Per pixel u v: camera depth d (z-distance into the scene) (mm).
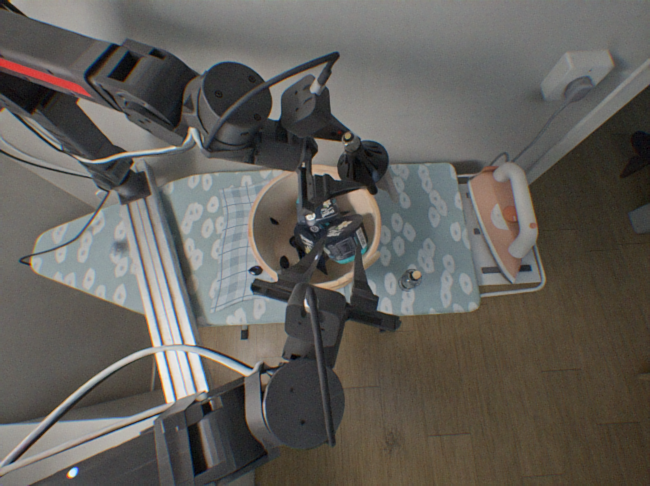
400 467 1372
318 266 702
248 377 272
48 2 471
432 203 809
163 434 263
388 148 868
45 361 890
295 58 584
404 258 762
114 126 727
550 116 779
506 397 1463
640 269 1663
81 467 248
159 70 312
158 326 675
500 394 1467
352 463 1376
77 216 1029
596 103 744
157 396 1164
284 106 331
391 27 538
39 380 869
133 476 252
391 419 1431
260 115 296
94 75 313
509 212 735
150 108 310
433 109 733
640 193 1806
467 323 1569
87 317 1050
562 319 1578
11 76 393
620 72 659
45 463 674
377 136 816
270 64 594
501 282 765
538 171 1011
